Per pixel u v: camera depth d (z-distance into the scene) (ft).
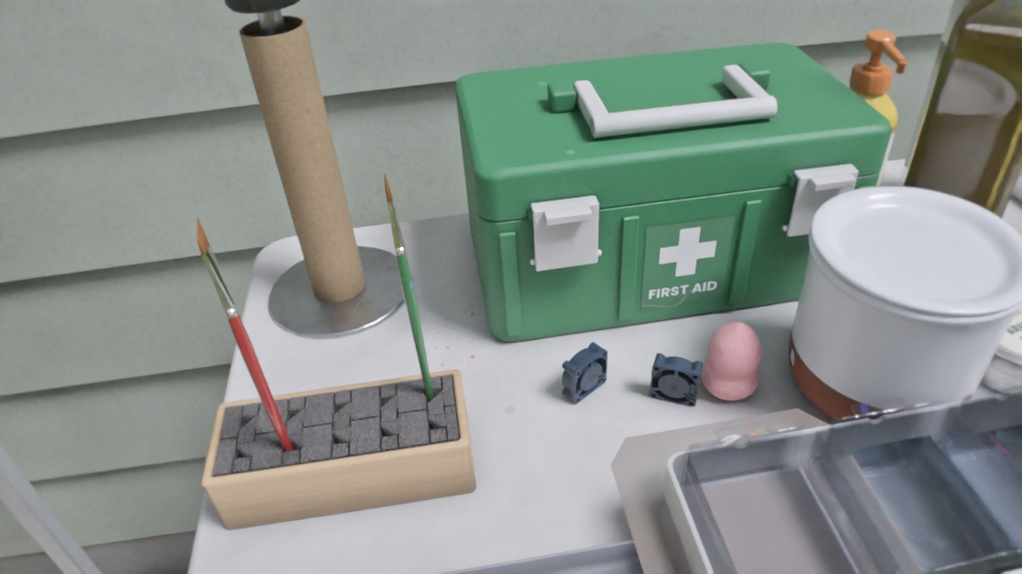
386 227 2.272
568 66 1.951
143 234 2.486
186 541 3.583
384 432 1.429
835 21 2.412
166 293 2.674
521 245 1.636
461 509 1.452
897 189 1.547
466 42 2.262
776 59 1.932
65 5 2.010
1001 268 1.360
